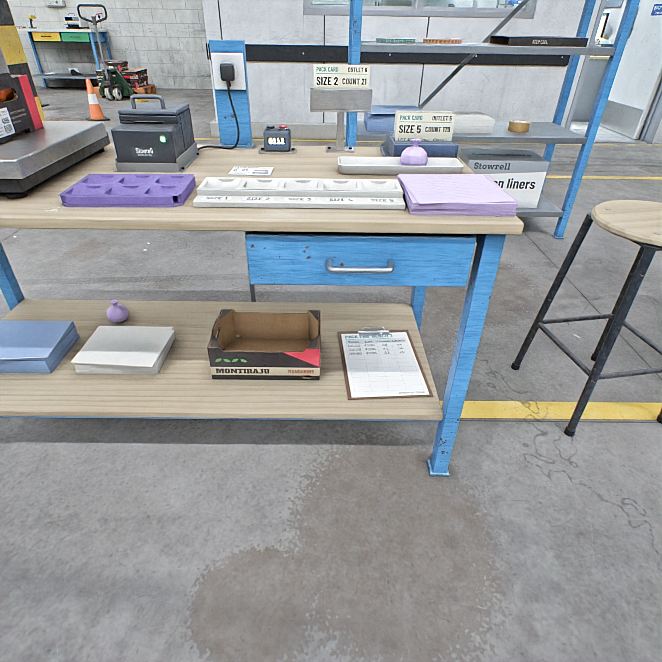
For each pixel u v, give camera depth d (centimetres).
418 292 155.4
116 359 125.1
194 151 120.7
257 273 90.6
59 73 819.2
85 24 764.3
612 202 131.8
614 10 593.2
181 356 134.2
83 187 92.1
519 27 435.7
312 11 428.1
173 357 133.8
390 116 240.4
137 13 774.9
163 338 133.7
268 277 91.1
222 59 118.0
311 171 110.8
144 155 106.4
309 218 84.2
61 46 802.2
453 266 89.7
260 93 468.0
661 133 489.9
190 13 774.9
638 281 114.5
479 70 456.2
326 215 85.6
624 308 118.4
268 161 118.2
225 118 126.8
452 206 85.5
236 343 139.1
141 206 87.8
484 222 83.6
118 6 769.4
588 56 448.3
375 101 472.2
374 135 237.5
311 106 122.2
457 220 84.3
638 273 113.8
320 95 120.7
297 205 88.1
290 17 431.2
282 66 454.2
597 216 122.6
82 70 823.2
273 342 139.8
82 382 124.0
